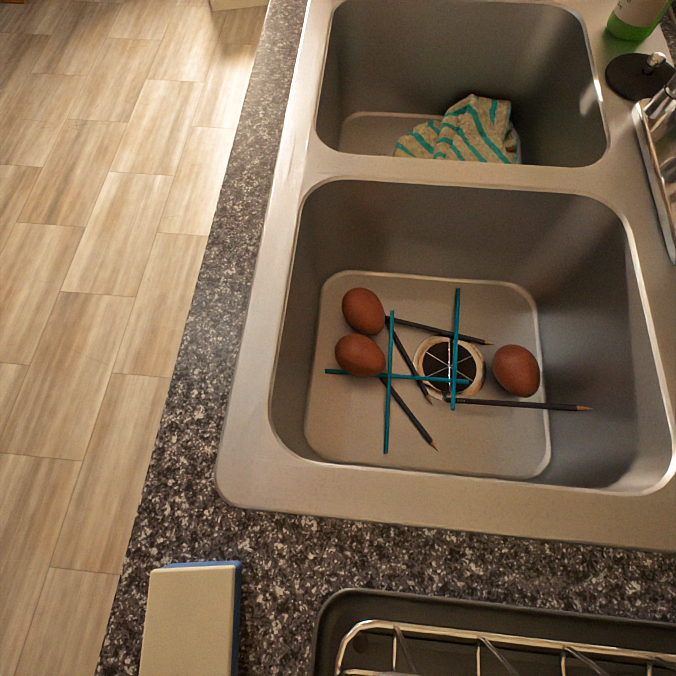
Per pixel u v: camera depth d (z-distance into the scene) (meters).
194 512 0.325
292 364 0.442
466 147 0.656
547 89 0.637
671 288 0.393
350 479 0.330
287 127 0.483
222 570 0.282
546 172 0.451
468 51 0.643
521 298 0.604
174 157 1.686
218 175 1.645
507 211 0.479
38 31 2.021
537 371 0.505
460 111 0.686
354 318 0.545
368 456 0.519
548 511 0.319
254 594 0.303
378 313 0.544
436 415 0.538
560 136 0.581
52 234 1.543
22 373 1.330
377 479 0.330
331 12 0.570
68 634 1.053
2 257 1.506
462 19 0.603
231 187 0.454
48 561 1.118
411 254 0.573
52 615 1.070
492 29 0.611
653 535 0.311
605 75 0.511
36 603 1.081
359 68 0.681
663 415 0.354
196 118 1.772
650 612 0.295
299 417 0.506
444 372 0.561
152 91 1.842
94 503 1.174
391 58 0.664
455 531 0.317
